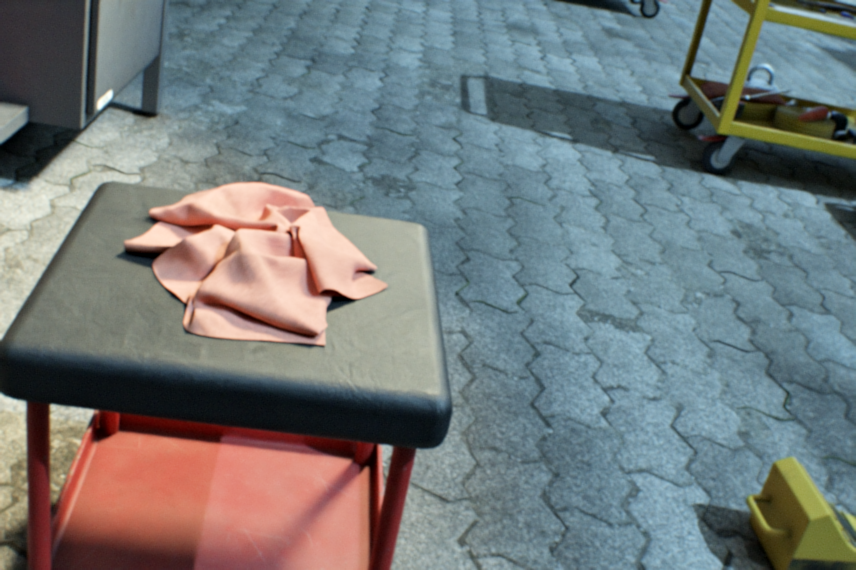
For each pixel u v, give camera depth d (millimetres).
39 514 840
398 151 2486
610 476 1418
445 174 2397
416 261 1000
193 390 765
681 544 1309
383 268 973
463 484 1348
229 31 3245
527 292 1903
